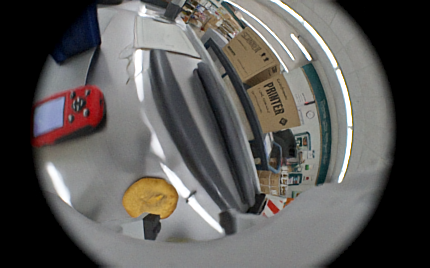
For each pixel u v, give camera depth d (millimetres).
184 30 217
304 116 1971
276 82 268
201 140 124
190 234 89
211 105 196
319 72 1070
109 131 66
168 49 146
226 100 261
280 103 291
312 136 1882
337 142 1126
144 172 90
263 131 393
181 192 117
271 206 481
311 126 1851
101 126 58
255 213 203
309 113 1796
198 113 183
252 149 1996
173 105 104
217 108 177
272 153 1661
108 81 63
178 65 168
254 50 260
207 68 178
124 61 78
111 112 70
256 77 354
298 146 2271
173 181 115
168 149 125
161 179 99
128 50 79
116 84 74
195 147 114
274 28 1703
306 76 1451
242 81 376
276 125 336
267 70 290
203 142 126
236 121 263
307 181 2130
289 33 1192
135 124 96
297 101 2009
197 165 112
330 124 1280
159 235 58
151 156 104
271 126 355
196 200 129
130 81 91
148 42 106
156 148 112
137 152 91
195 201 127
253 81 404
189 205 117
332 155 1291
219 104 176
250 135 2330
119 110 79
